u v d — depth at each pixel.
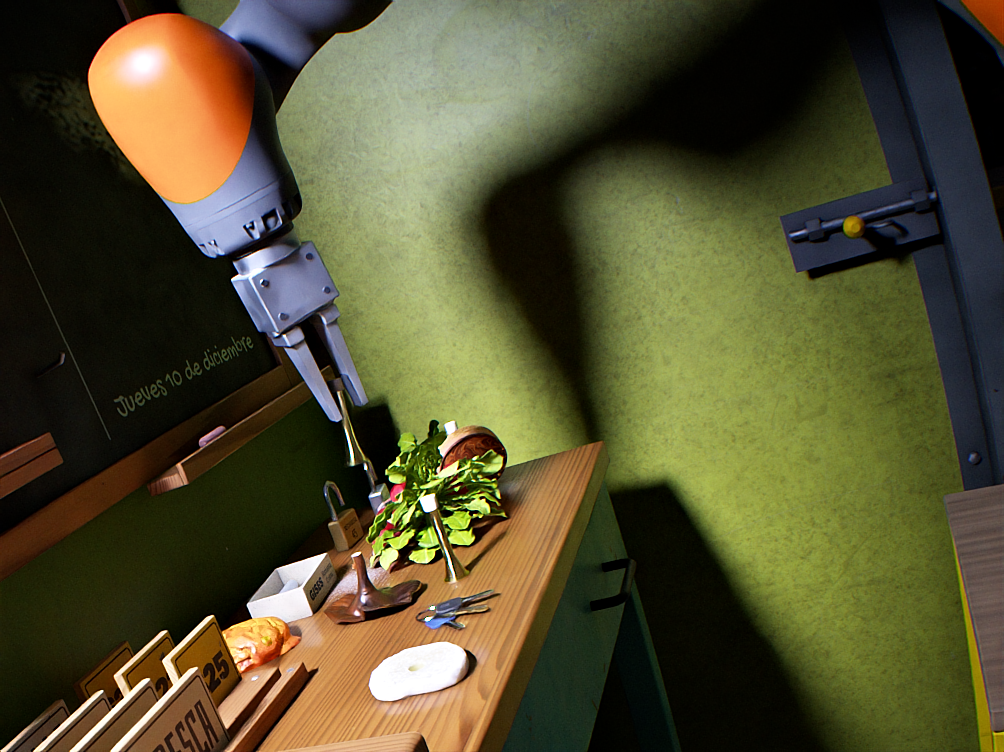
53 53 1.022
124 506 1.035
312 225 1.370
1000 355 1.010
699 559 1.361
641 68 1.095
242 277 0.864
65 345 0.959
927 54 0.895
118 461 0.986
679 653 1.437
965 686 1.264
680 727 1.489
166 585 1.071
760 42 1.020
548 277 1.272
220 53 0.744
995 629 0.590
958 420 1.117
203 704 0.768
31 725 0.812
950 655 1.256
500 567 0.929
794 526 1.281
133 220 1.093
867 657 1.313
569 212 1.220
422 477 1.053
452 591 0.924
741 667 1.404
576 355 1.306
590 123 1.154
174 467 1.042
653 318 1.239
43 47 1.009
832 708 1.369
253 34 0.801
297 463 1.359
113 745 0.746
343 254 1.372
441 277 1.332
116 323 1.033
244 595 1.192
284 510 1.307
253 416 1.117
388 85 1.233
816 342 1.161
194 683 0.763
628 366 1.283
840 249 1.066
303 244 0.855
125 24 1.157
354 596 0.983
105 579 0.991
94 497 0.943
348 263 1.376
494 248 1.283
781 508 1.278
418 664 0.780
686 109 1.097
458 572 0.941
